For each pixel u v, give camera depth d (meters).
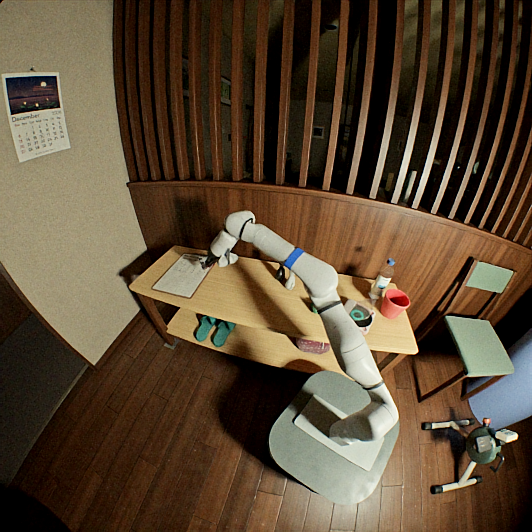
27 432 0.396
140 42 0.473
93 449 0.509
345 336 0.427
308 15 0.902
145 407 0.776
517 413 0.386
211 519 0.391
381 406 0.367
